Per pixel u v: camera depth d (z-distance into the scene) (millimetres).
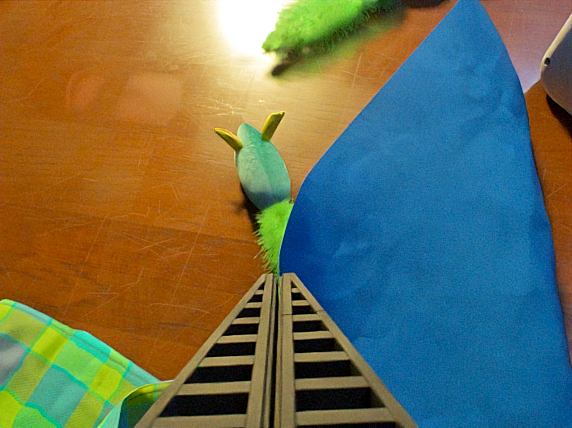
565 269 231
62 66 335
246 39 326
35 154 302
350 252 207
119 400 225
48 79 331
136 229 269
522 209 206
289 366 85
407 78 225
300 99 297
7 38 356
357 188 213
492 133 219
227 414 79
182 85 314
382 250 209
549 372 184
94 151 297
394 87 224
